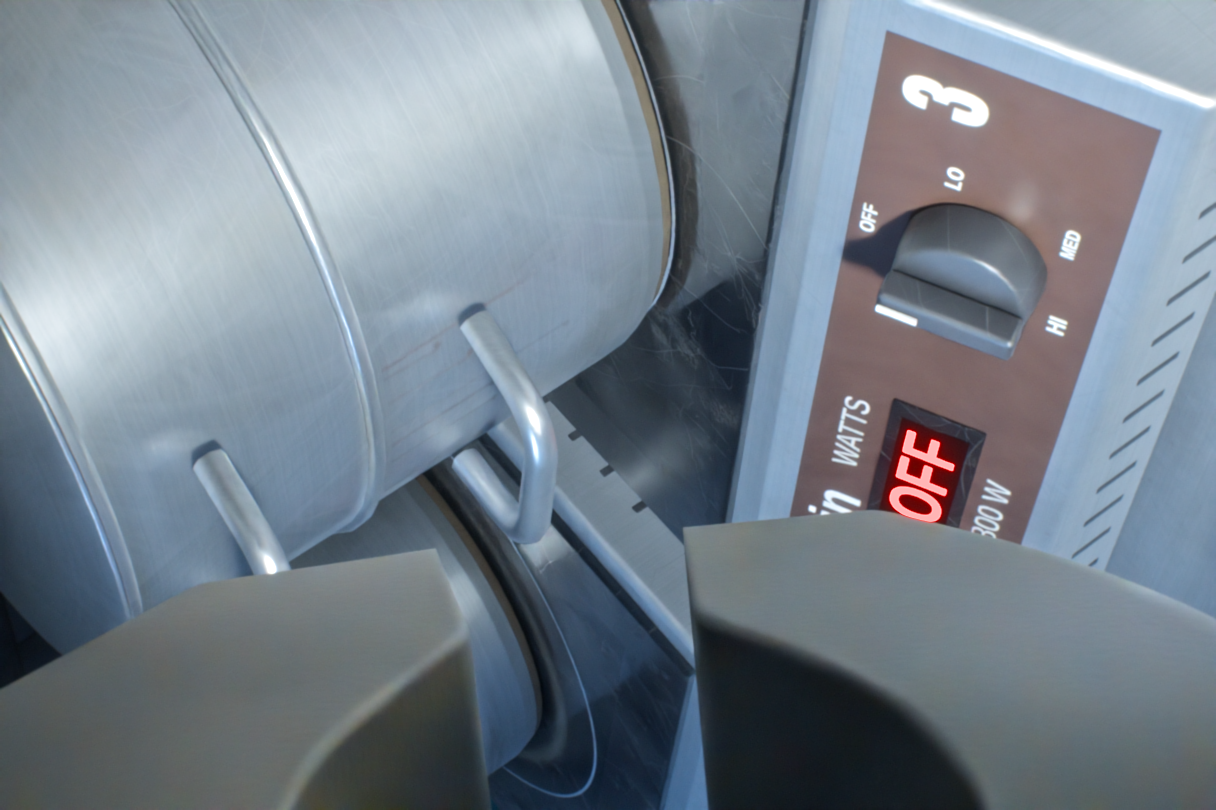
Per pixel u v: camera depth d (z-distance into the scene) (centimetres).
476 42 76.0
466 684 13.2
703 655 13.2
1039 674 11.4
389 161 75.1
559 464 105.7
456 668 13.0
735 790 13.2
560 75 77.4
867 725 11.6
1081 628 12.0
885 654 11.9
